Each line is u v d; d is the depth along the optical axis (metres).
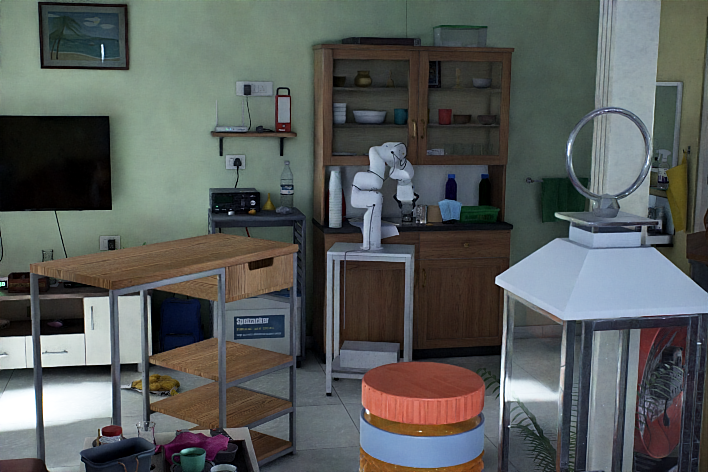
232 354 4.281
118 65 5.590
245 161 5.841
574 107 6.231
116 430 3.129
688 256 0.906
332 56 5.531
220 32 5.688
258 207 5.578
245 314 5.558
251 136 5.605
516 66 6.105
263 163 5.866
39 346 3.738
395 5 5.880
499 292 5.884
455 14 5.968
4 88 5.487
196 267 3.725
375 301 5.725
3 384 5.310
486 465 4.260
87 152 5.572
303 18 5.776
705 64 5.451
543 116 6.197
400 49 5.596
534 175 6.249
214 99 5.743
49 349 5.384
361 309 5.715
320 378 5.485
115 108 5.632
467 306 5.854
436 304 5.810
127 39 5.568
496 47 5.718
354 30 5.852
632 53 0.977
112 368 3.454
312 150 5.916
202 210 5.834
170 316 5.704
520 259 6.323
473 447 0.781
